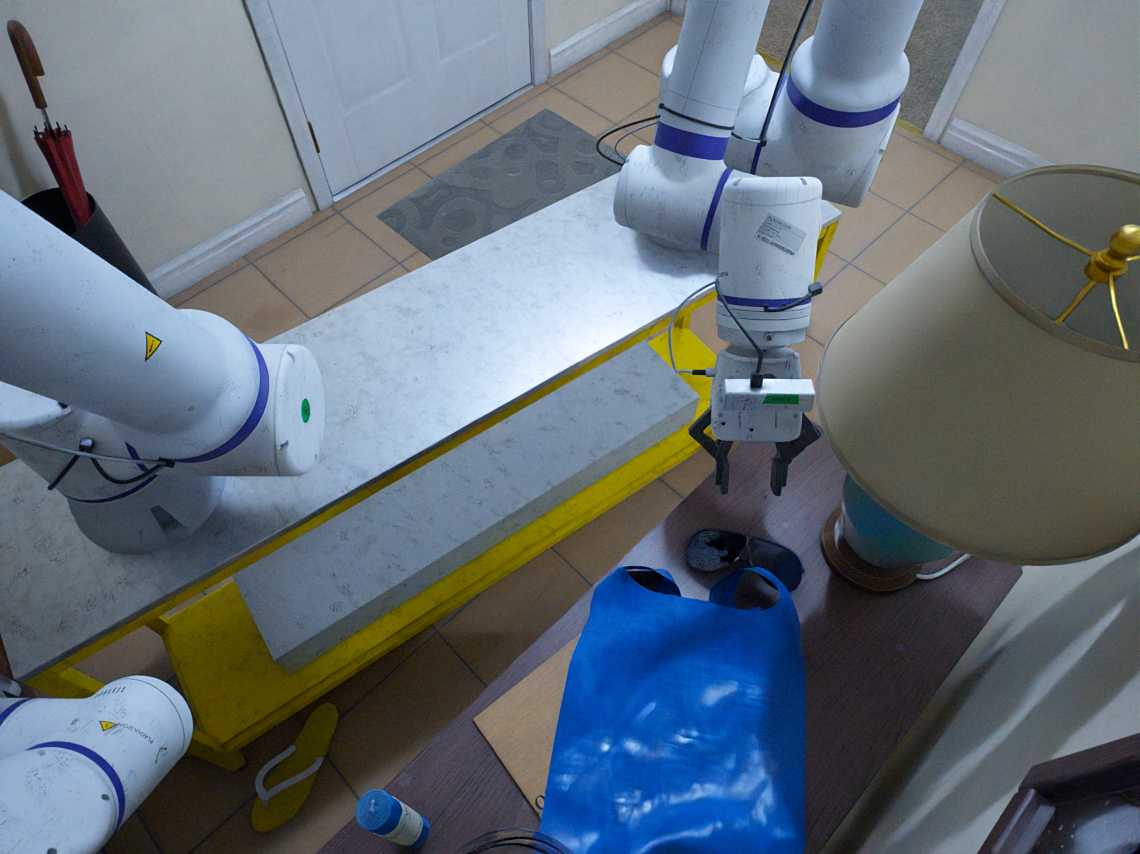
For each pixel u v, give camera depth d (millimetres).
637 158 901
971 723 768
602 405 1732
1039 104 2336
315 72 2181
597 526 1841
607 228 1348
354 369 1180
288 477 1075
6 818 513
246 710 1469
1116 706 503
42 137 1670
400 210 2464
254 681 1499
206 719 1461
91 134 1855
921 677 856
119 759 618
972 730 747
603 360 1230
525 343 1205
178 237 2186
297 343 1210
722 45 810
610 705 831
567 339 1209
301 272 2323
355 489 1067
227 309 2242
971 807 595
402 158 2611
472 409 1136
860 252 2344
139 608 971
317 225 2437
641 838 744
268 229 2373
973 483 576
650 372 1783
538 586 1758
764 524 962
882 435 617
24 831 514
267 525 1034
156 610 995
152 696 691
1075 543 591
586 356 1189
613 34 2978
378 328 1225
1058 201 613
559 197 2491
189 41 1885
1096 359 486
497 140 2660
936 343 561
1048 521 574
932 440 581
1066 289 703
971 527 598
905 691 848
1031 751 573
